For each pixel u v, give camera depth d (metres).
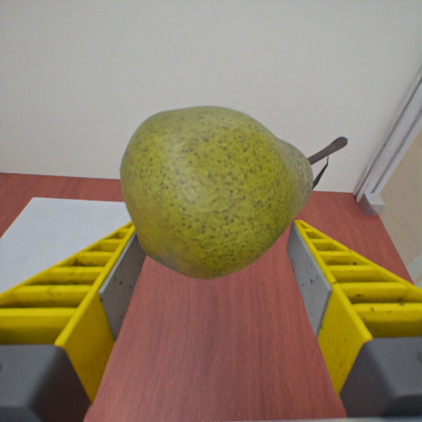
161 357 0.378
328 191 0.661
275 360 0.384
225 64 0.452
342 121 0.524
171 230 0.080
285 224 0.104
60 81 0.478
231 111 0.094
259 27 0.413
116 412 0.331
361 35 0.418
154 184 0.078
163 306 0.430
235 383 0.361
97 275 0.082
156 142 0.079
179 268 0.094
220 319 0.421
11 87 0.488
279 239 0.543
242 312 0.431
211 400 0.346
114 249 0.099
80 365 0.064
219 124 0.085
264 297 0.452
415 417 0.055
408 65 0.448
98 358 0.074
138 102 0.504
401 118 0.490
